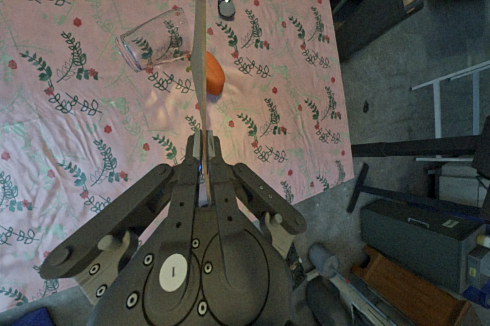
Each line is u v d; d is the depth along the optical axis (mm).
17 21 234
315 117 383
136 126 292
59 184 269
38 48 244
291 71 357
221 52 317
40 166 259
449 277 880
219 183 65
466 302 852
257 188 72
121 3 267
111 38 269
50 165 263
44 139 258
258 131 350
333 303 1141
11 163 249
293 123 369
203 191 333
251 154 351
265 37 336
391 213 1219
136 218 56
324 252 1219
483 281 826
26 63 242
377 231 1315
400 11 777
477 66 1063
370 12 900
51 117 257
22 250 262
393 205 1309
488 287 903
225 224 50
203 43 91
